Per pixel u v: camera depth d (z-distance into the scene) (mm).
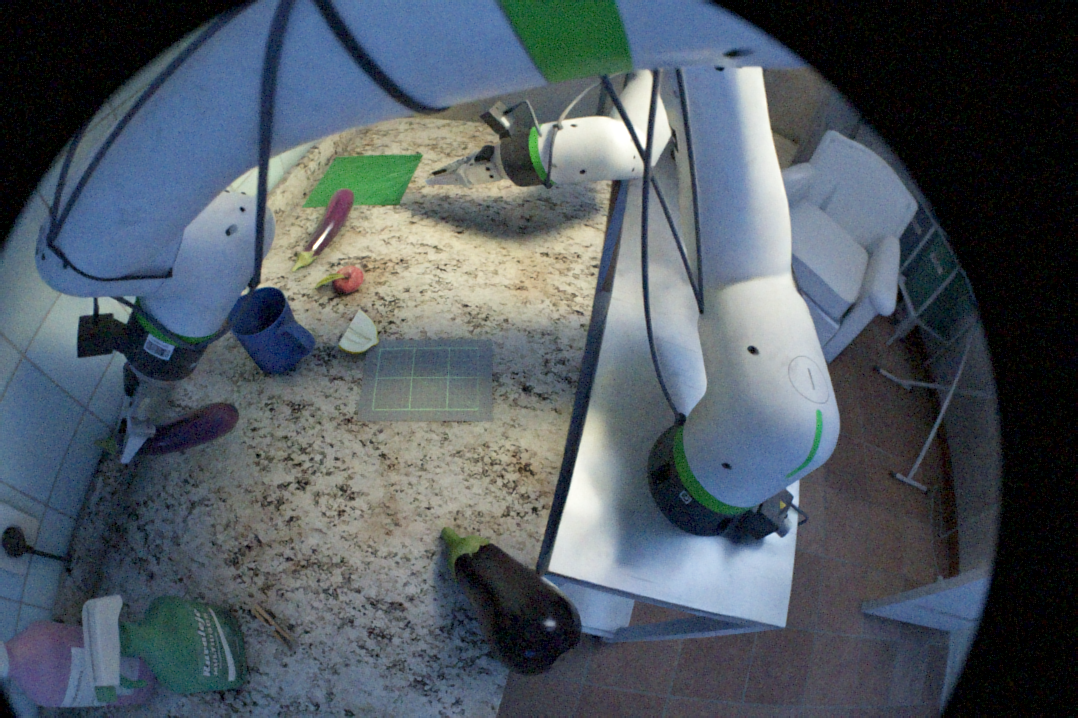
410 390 638
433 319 685
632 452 575
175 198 176
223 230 301
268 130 133
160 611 374
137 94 323
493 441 613
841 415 1675
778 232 329
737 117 235
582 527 541
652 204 764
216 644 441
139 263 231
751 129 243
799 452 326
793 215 1524
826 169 1455
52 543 444
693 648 1352
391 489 589
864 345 1842
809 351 338
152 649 338
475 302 697
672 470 508
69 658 321
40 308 345
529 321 684
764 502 479
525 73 119
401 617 533
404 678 507
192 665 379
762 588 510
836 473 1572
